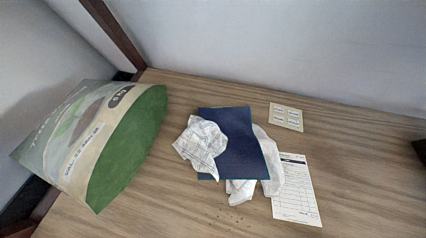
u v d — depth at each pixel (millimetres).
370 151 266
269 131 291
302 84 355
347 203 222
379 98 331
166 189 237
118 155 186
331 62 270
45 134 235
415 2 162
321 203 223
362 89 317
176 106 329
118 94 218
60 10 328
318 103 328
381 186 234
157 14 269
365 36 211
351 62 259
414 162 254
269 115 310
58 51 361
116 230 209
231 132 283
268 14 217
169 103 334
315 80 329
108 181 176
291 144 275
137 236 205
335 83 321
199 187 238
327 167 252
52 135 223
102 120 196
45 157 202
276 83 380
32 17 302
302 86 363
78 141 184
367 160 257
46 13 322
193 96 345
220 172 242
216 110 314
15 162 327
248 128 289
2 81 281
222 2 218
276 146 258
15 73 296
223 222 212
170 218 215
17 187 341
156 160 263
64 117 235
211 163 233
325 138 281
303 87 366
